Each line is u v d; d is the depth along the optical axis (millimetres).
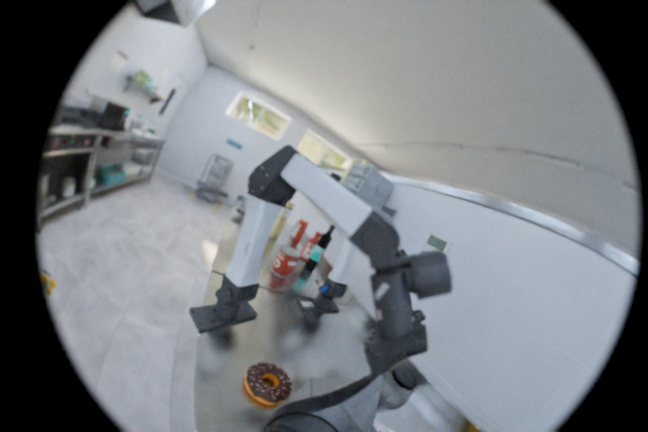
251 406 196
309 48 1633
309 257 1027
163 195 2201
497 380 262
